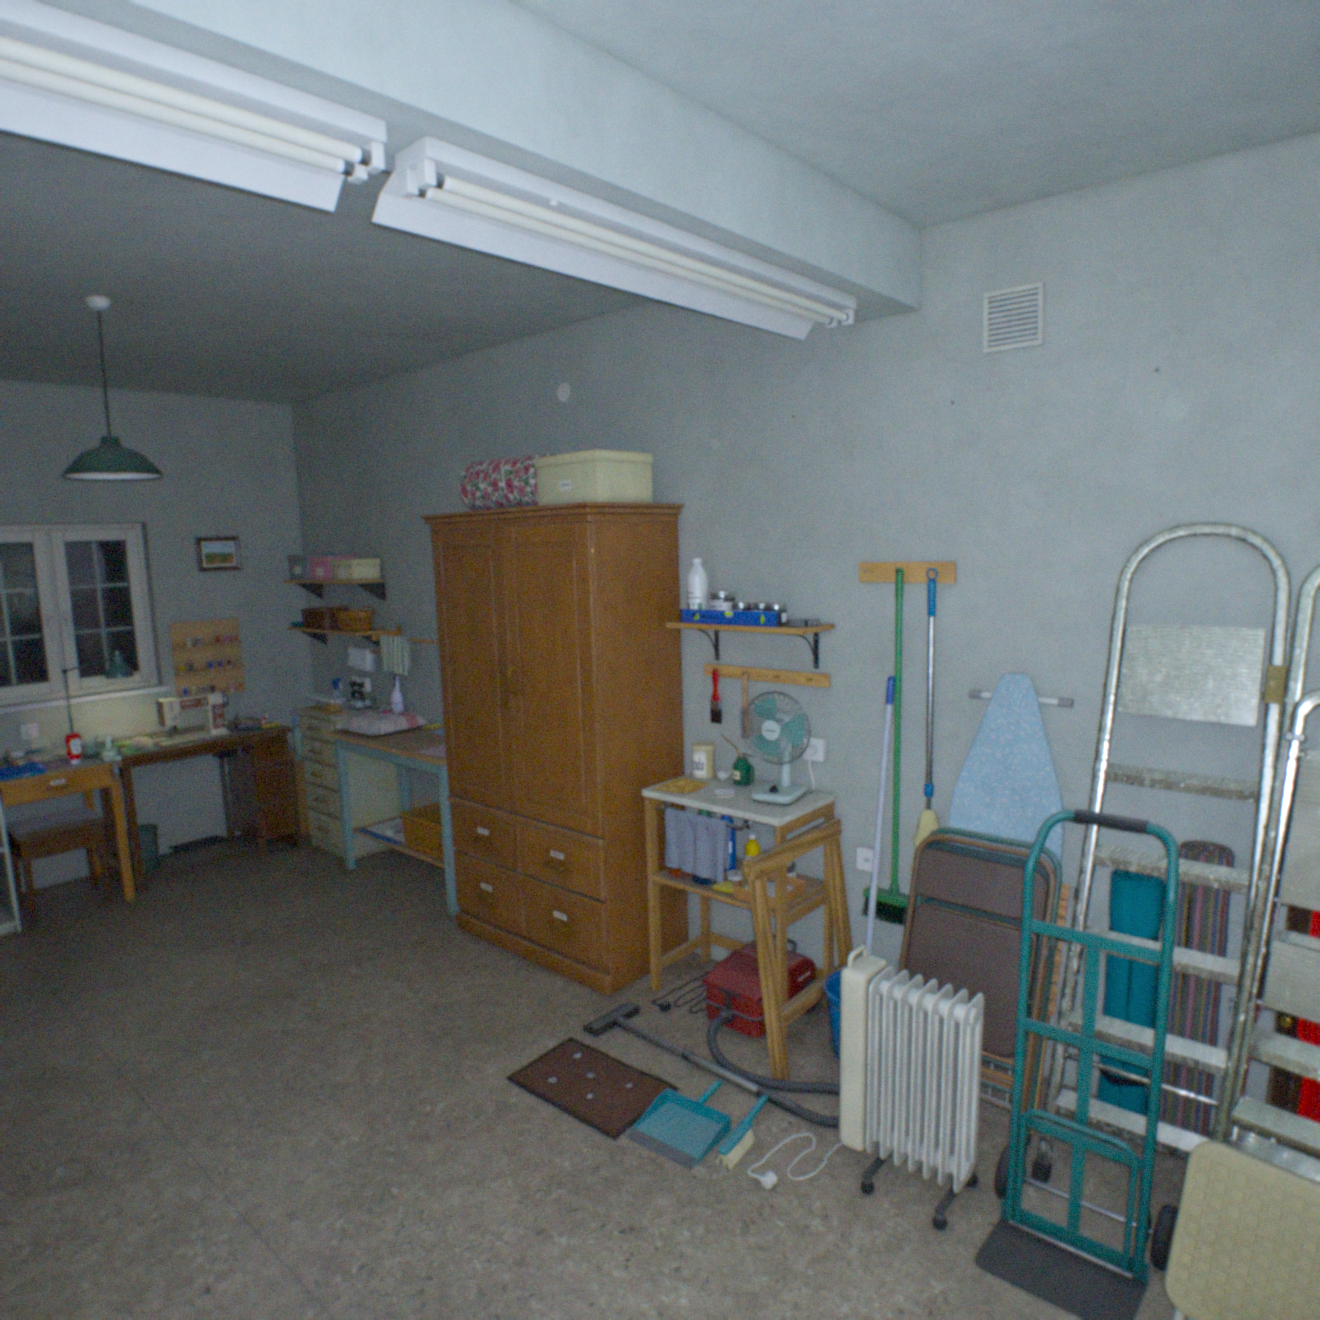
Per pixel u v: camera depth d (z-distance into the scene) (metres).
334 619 5.285
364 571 4.999
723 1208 2.304
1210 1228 1.672
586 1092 2.816
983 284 2.638
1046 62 1.747
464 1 1.443
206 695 4.964
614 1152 2.539
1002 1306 1.955
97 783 4.340
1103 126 2.033
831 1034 2.996
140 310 3.320
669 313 3.457
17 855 4.242
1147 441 2.396
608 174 1.723
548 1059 3.005
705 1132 2.612
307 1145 2.591
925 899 2.734
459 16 1.439
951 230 2.680
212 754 5.370
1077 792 2.644
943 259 2.709
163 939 4.038
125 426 4.865
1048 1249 2.106
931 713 2.861
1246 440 2.238
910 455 2.867
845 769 3.183
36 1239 2.205
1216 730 2.371
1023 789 2.649
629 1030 3.172
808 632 3.002
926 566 2.861
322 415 5.341
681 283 2.250
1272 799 1.834
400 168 1.554
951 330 2.722
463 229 1.761
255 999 3.473
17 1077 2.937
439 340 4.045
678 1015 3.289
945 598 2.850
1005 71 1.783
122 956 3.866
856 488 3.013
